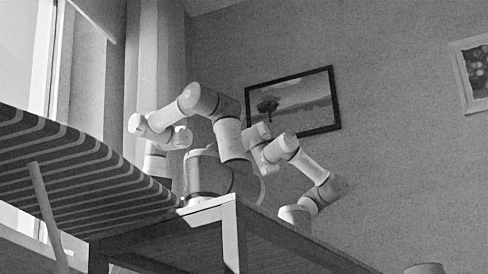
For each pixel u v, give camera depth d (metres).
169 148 2.012
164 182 2.033
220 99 1.819
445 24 3.089
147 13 2.987
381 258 2.774
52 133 1.372
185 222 1.417
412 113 2.978
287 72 3.324
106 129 2.609
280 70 3.345
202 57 3.572
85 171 1.536
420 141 2.911
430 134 2.906
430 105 2.959
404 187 2.857
